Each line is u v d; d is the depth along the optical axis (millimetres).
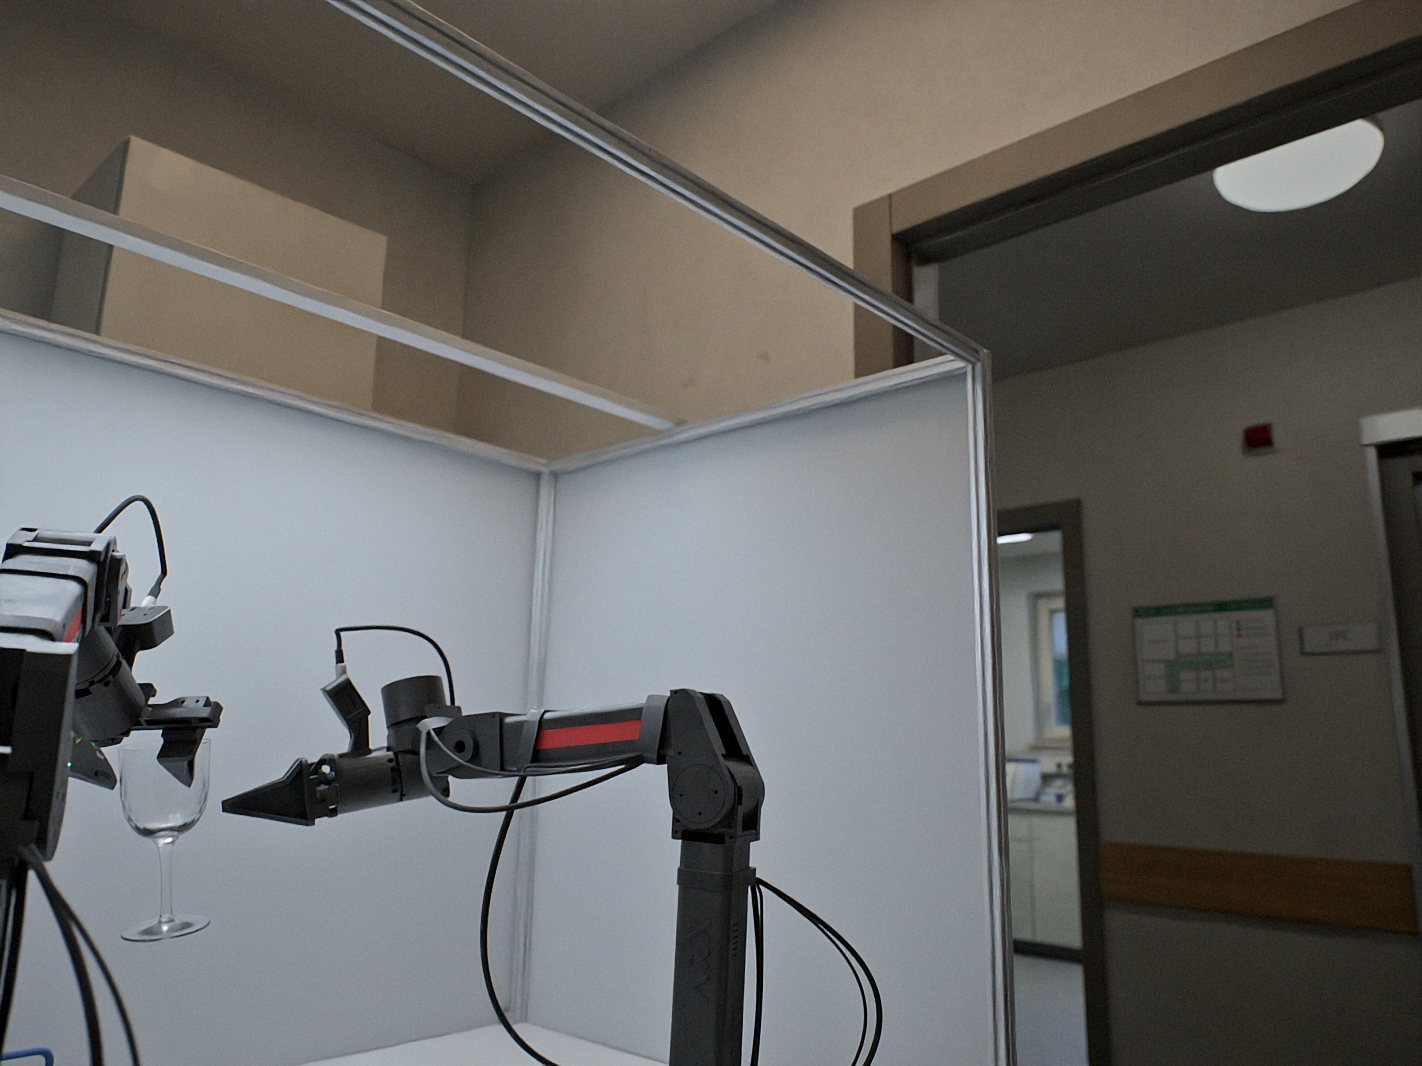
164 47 2166
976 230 1661
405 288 2511
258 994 1349
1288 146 2335
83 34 2053
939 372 1291
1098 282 3162
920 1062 1175
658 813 1508
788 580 1420
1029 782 6720
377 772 1004
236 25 2119
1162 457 3514
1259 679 3184
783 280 1875
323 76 2274
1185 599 3385
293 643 1443
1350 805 2977
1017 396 3928
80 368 1288
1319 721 3066
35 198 973
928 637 1260
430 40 707
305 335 1941
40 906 1186
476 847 1617
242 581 1402
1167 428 3519
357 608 1520
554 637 1733
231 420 1418
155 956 1266
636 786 1547
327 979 1418
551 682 1719
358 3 673
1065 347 3662
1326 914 2954
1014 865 6435
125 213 1737
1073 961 6170
